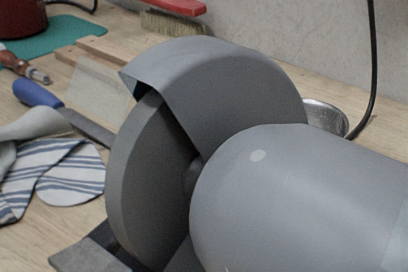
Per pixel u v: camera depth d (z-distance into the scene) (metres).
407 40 0.935
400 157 0.846
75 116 0.972
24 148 0.911
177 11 1.189
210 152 0.554
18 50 1.237
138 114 0.536
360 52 1.001
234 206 0.468
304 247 0.427
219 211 0.476
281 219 0.443
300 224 0.434
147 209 0.548
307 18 1.055
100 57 1.187
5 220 0.782
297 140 0.482
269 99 0.580
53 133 0.940
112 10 1.389
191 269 0.571
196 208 0.500
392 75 0.973
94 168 0.871
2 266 0.726
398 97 0.978
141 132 0.527
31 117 0.903
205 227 0.486
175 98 0.520
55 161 0.882
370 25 0.896
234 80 0.551
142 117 0.532
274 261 0.440
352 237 0.412
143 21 1.322
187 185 0.563
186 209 0.572
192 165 0.561
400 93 0.973
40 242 0.757
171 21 1.229
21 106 1.048
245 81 0.559
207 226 0.483
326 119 0.879
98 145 0.929
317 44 1.057
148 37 1.249
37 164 0.882
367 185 0.432
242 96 0.560
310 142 0.479
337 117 0.862
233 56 0.545
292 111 0.600
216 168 0.495
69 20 1.351
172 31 1.232
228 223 0.469
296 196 0.445
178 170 0.558
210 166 0.503
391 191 0.425
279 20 1.100
